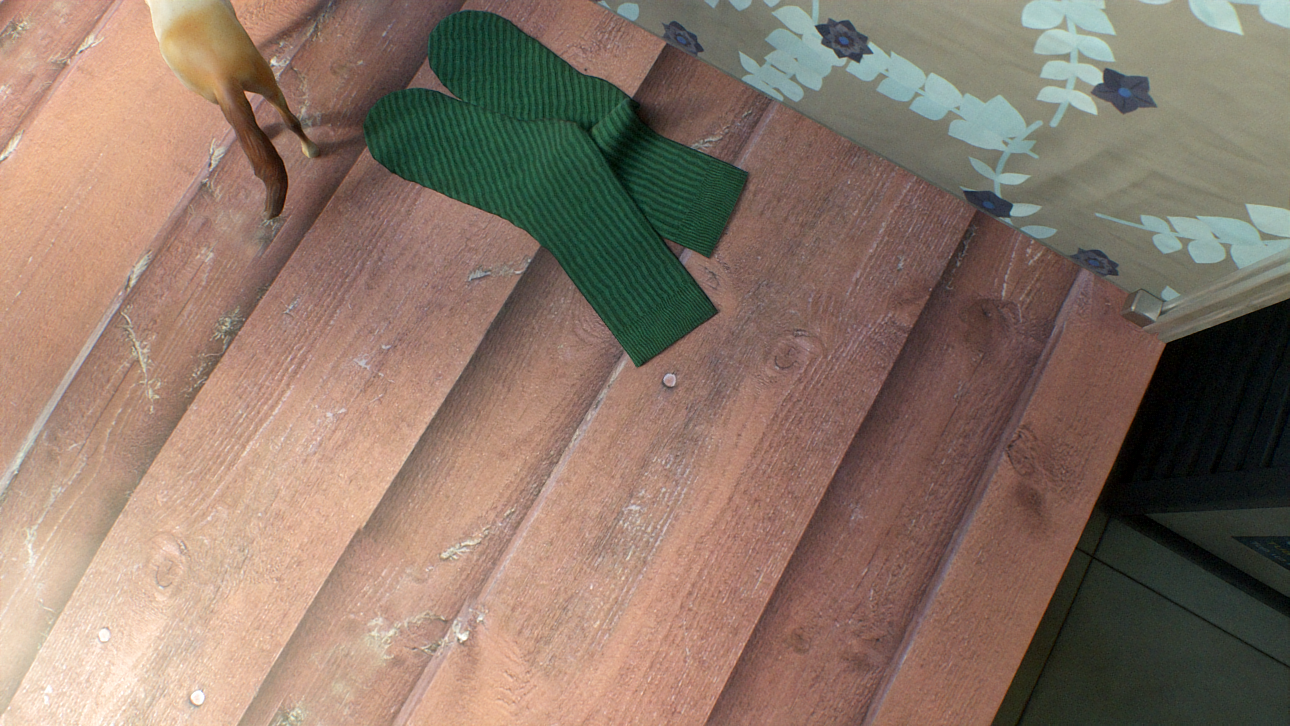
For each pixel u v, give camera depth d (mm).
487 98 615
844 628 554
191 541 560
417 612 553
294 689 544
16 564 555
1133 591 1305
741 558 562
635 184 604
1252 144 409
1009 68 464
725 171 607
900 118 560
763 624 554
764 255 600
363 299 591
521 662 548
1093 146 482
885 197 609
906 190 610
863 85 549
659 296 589
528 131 606
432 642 550
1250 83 377
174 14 493
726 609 556
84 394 577
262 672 545
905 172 613
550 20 632
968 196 600
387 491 567
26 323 585
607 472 571
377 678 546
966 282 598
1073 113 467
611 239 596
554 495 568
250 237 598
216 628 550
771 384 583
